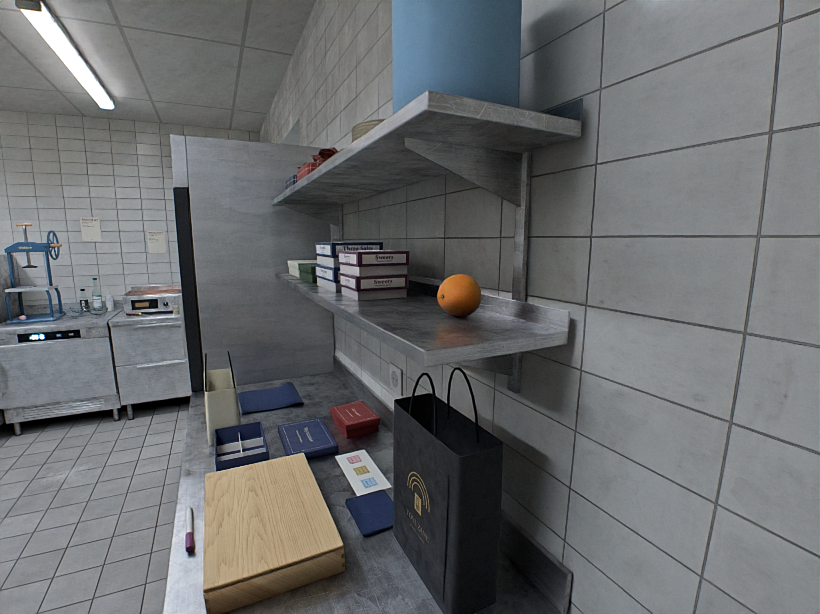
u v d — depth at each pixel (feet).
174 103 9.964
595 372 1.848
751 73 1.206
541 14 1.962
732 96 1.261
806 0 1.061
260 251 5.400
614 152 1.673
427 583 2.234
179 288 12.155
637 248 1.615
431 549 2.157
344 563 2.354
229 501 2.714
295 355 5.838
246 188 5.199
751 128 1.222
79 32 6.364
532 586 2.246
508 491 2.500
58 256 10.214
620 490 1.762
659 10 1.443
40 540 6.160
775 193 1.182
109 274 11.608
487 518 2.009
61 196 10.801
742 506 1.319
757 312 1.251
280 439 3.980
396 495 2.568
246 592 2.105
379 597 2.182
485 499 1.982
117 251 11.612
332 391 5.278
